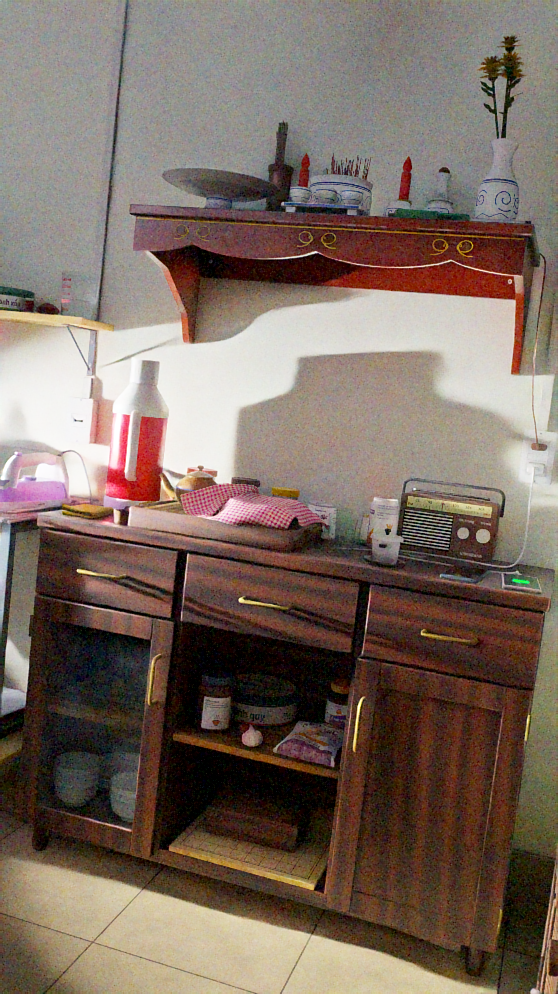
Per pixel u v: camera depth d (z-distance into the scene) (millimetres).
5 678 2674
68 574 2111
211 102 2382
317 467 2353
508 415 2203
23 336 2590
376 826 1929
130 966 1829
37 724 2159
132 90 2447
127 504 2297
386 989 1848
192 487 2131
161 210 2044
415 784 1899
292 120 2320
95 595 2093
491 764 1849
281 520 1996
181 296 2323
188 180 2092
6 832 2303
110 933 1930
